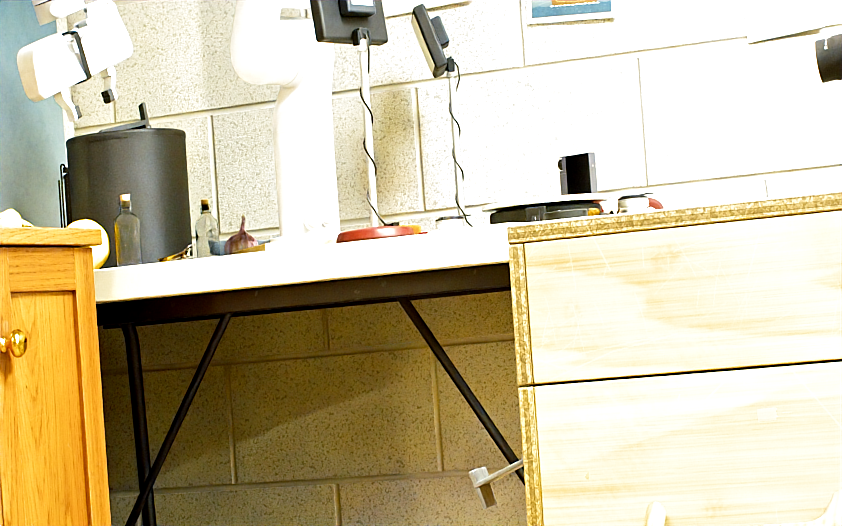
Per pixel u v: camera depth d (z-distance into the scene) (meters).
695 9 3.410
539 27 3.511
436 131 3.581
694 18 3.411
